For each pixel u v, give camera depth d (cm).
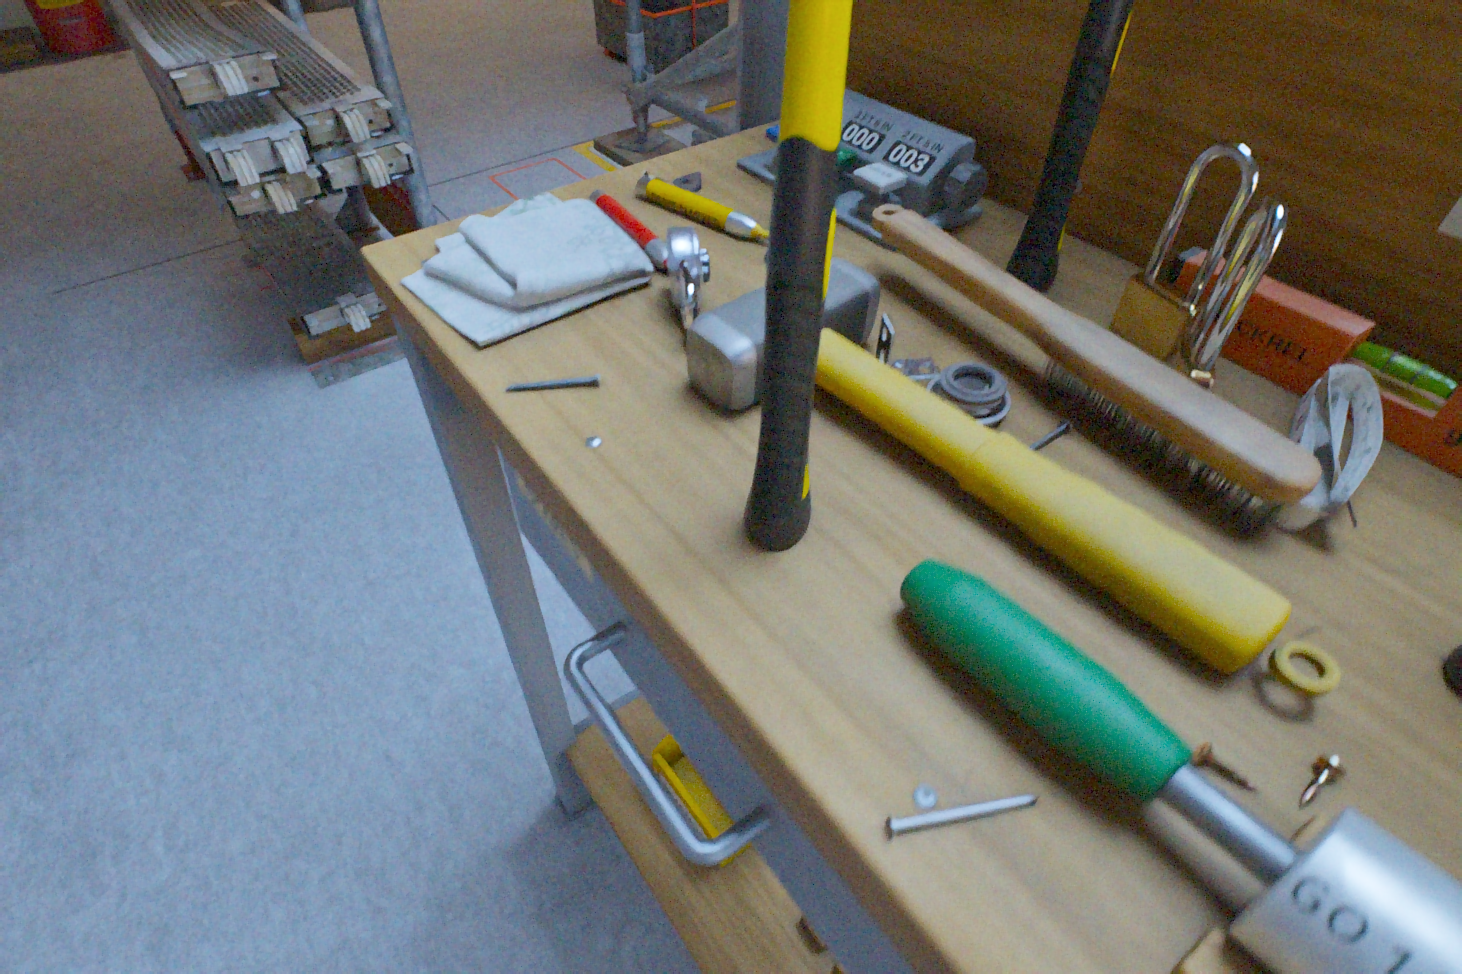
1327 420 35.3
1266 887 22.5
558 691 92.9
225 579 149.5
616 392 41.5
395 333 205.0
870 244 51.8
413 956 103.6
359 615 142.7
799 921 87.1
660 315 46.5
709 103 315.4
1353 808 25.3
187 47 148.9
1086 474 36.3
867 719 28.0
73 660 137.6
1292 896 19.8
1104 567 30.0
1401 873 19.4
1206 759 26.1
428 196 179.9
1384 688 28.3
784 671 29.4
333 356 199.8
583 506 35.7
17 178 282.7
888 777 26.5
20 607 146.1
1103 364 36.0
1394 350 40.1
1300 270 42.0
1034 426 38.7
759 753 28.8
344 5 430.8
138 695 132.3
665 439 38.8
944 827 25.3
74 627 142.6
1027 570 32.5
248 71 138.7
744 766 33.4
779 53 65.4
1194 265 41.5
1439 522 33.7
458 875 110.6
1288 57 38.5
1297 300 38.7
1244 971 21.5
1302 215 40.9
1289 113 39.5
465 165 279.8
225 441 177.7
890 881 24.2
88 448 177.3
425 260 51.5
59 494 167.1
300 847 113.9
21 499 166.3
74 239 248.4
